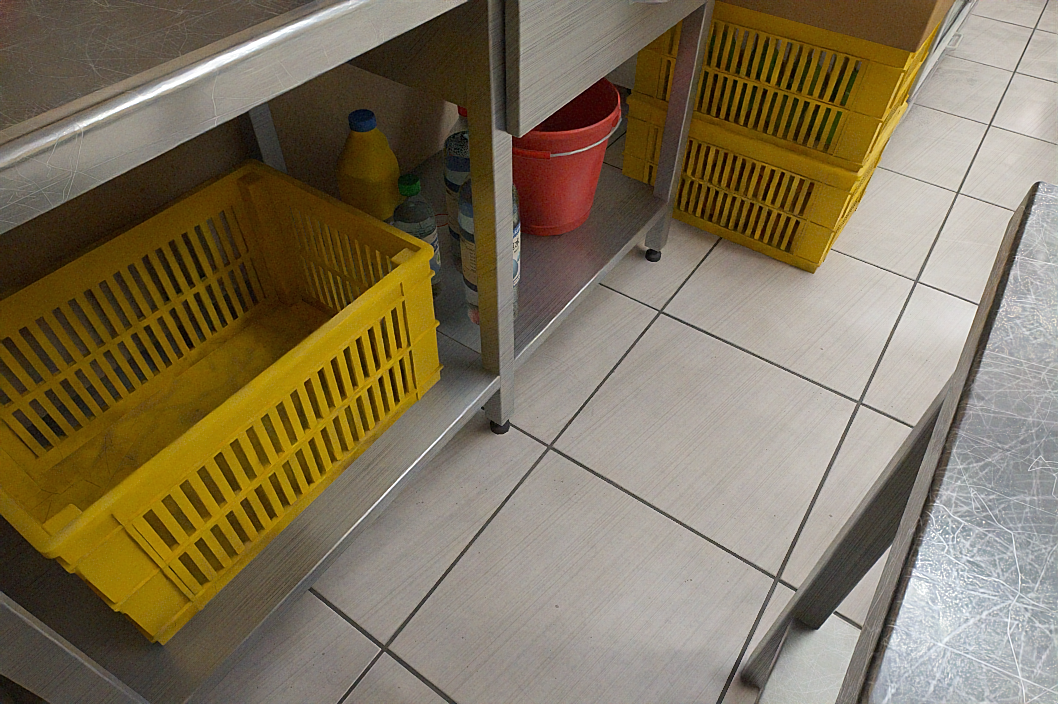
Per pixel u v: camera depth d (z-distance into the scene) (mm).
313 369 793
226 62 431
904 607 239
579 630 981
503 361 1063
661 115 1484
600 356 1340
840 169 1332
